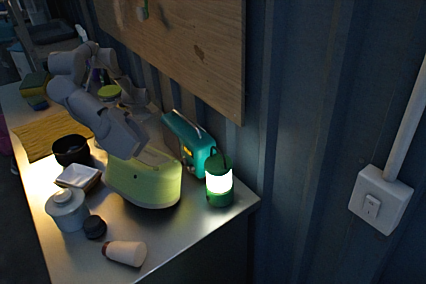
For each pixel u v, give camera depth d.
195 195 0.978
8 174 2.232
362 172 0.453
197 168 0.989
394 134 0.424
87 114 0.719
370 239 0.534
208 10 0.815
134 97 1.273
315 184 0.754
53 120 1.332
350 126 0.634
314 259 0.922
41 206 0.934
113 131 0.707
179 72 1.099
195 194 0.982
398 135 0.397
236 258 1.108
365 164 0.638
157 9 1.057
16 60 2.692
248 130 0.953
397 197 0.414
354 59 0.562
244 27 0.740
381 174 0.450
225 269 1.090
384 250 0.517
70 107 0.726
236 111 0.889
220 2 0.762
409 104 0.371
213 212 0.921
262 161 0.909
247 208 0.937
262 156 0.899
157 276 0.787
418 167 0.413
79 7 2.056
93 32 1.889
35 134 1.244
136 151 0.756
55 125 1.300
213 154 0.915
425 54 0.338
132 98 1.217
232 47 0.791
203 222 0.891
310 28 0.624
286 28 0.676
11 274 1.590
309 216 0.822
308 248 0.902
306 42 0.646
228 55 0.818
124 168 0.879
